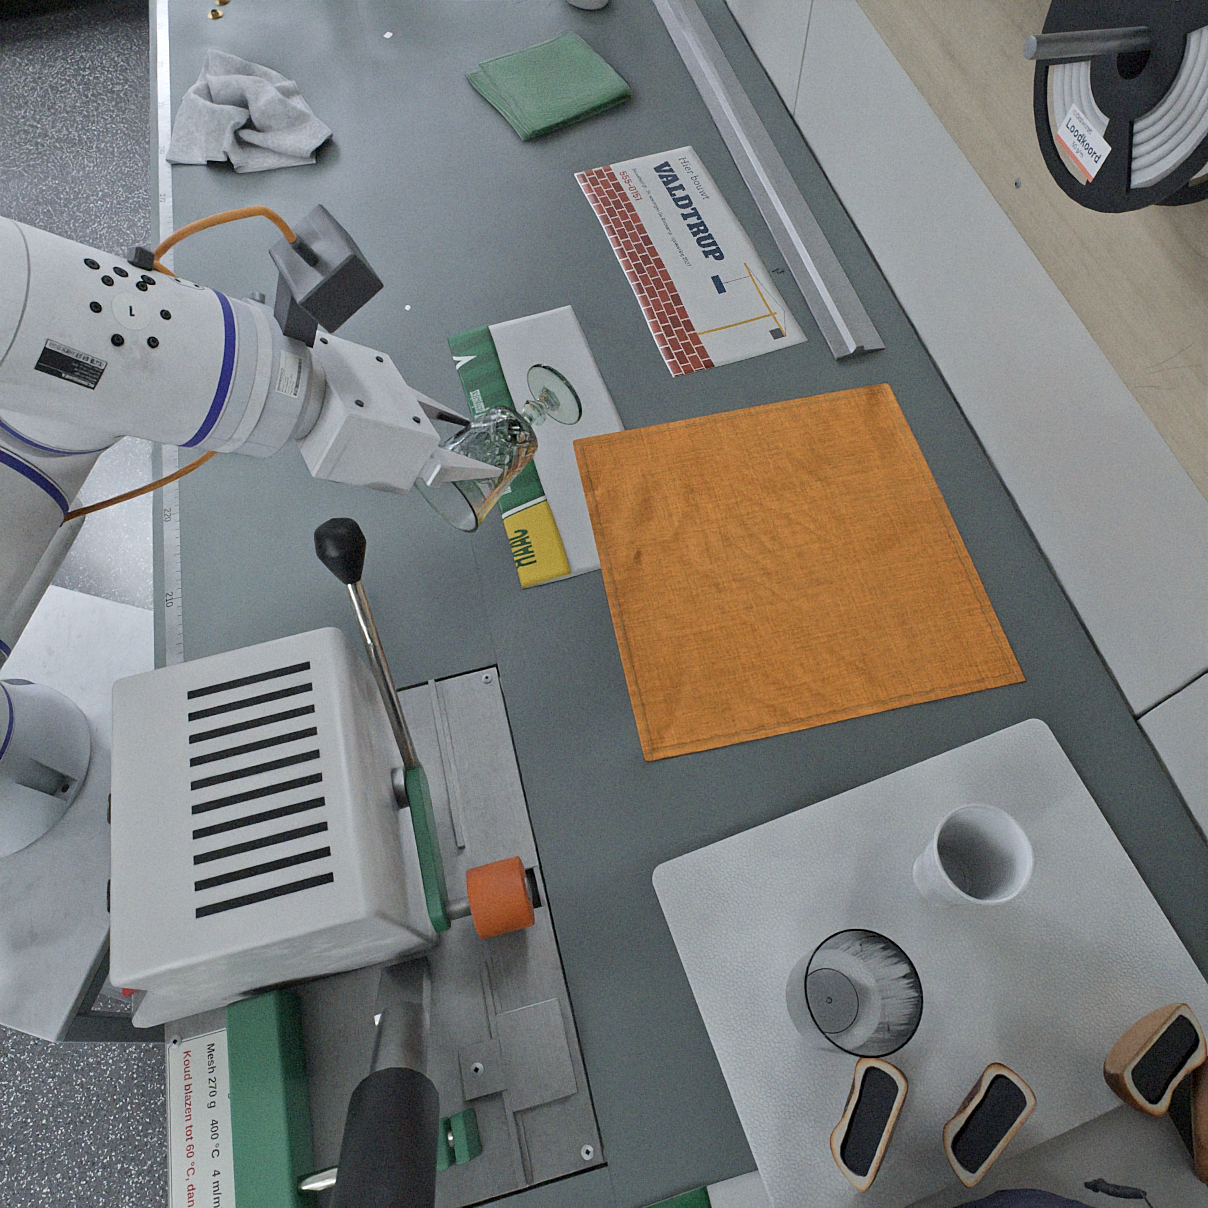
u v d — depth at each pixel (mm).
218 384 515
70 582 1870
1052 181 675
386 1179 470
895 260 991
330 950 583
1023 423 828
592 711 776
